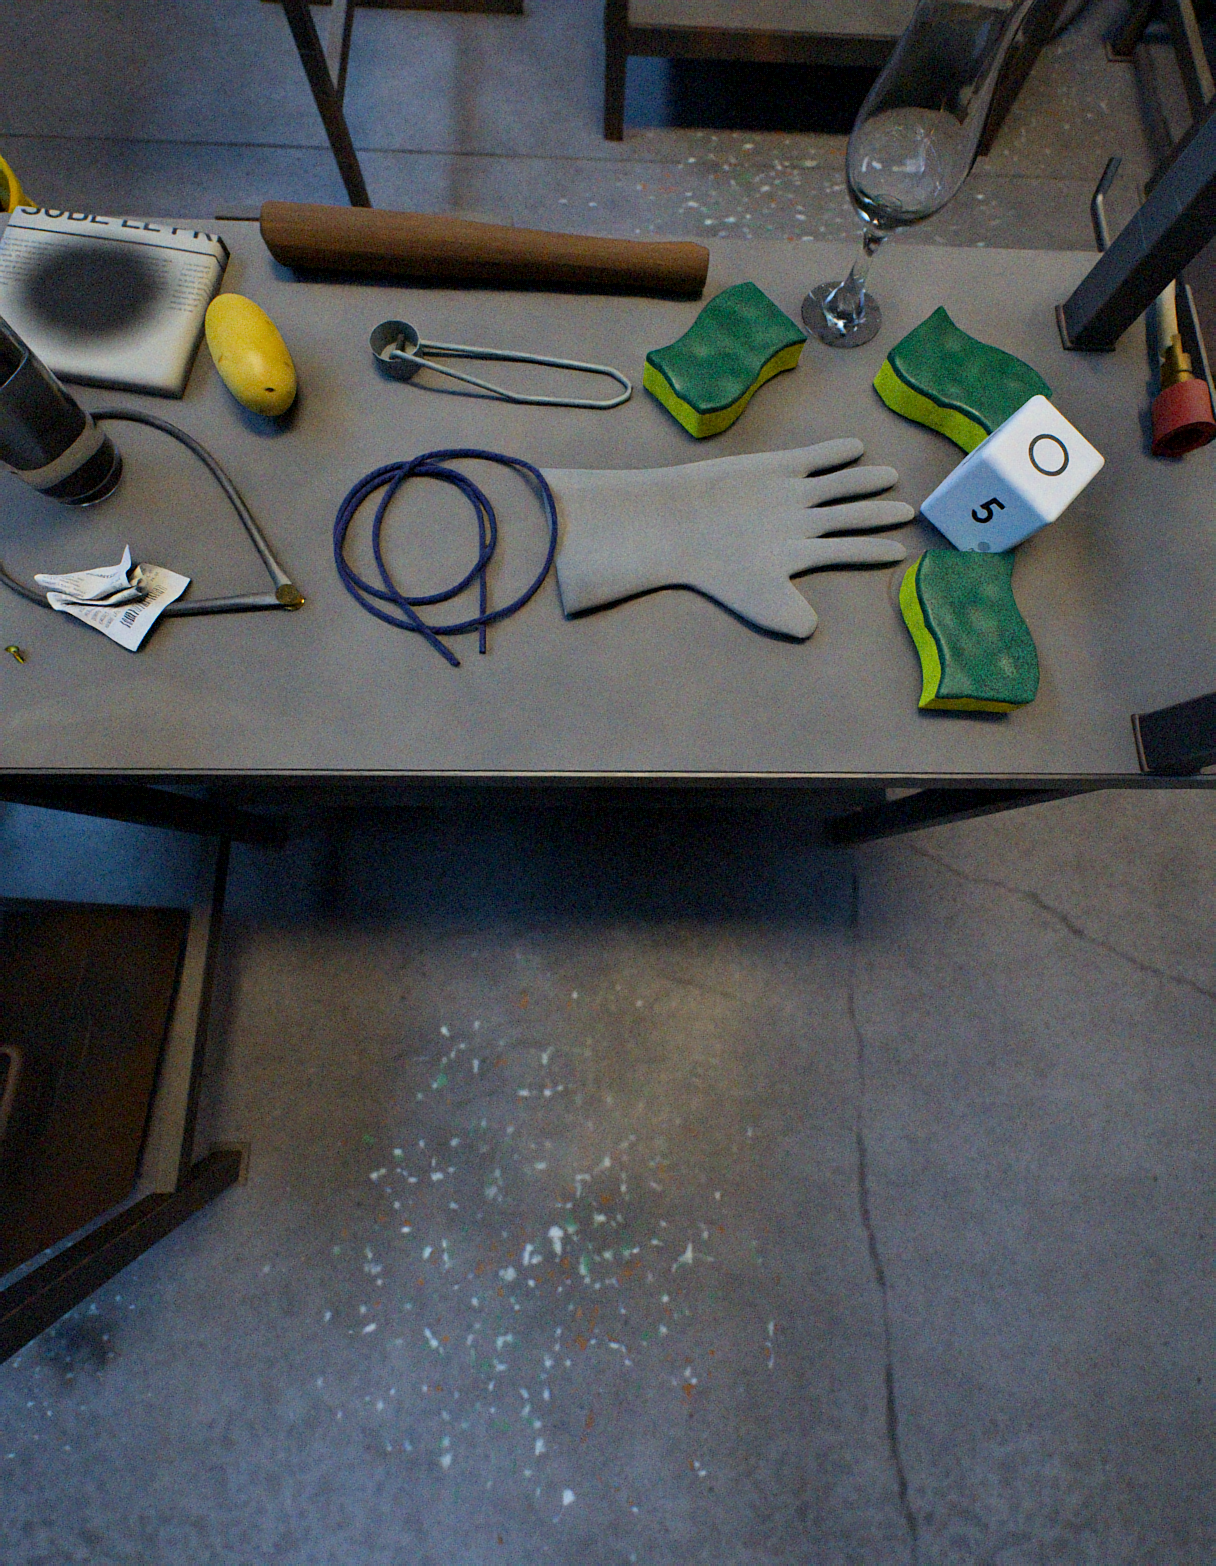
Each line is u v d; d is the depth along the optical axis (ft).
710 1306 2.542
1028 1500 2.444
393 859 2.867
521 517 1.349
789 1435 2.459
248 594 1.265
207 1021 2.378
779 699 1.284
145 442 1.354
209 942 2.389
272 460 1.356
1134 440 1.449
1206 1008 2.862
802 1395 2.489
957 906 2.917
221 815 2.430
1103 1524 2.436
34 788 1.615
